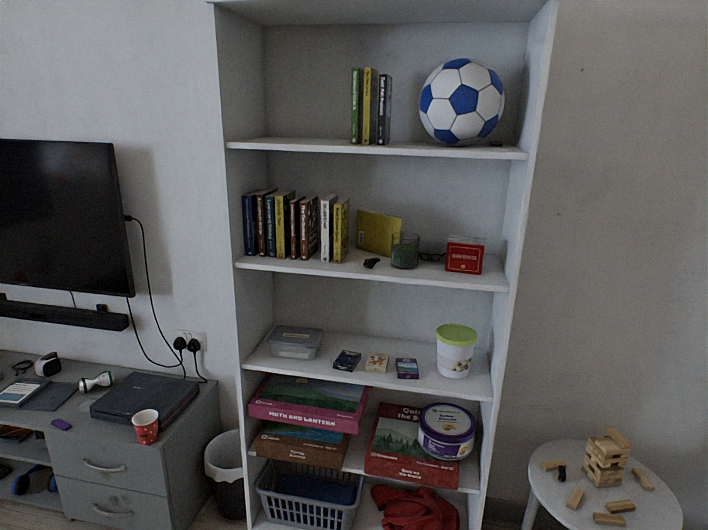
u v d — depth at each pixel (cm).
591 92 126.6
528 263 145.3
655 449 156.8
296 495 171.7
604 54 123.1
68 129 163.3
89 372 187.0
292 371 138.4
